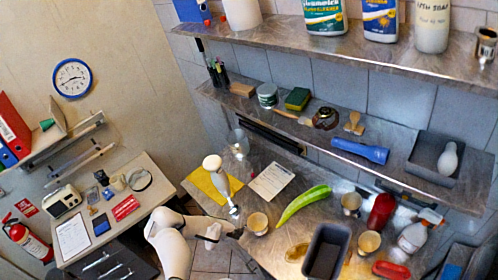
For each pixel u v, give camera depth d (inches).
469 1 11.20
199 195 44.40
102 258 42.82
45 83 51.10
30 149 41.96
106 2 56.08
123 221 47.38
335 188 34.84
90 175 60.57
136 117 65.78
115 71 60.41
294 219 33.14
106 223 47.20
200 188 45.77
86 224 48.55
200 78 61.88
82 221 49.47
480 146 12.79
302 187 37.88
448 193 12.29
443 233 18.00
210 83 46.23
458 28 12.95
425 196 13.91
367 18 16.59
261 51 37.30
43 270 54.17
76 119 56.54
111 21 57.64
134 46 62.11
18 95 47.80
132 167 63.41
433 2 11.06
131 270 49.79
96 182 61.84
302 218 32.72
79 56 54.74
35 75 49.52
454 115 15.44
